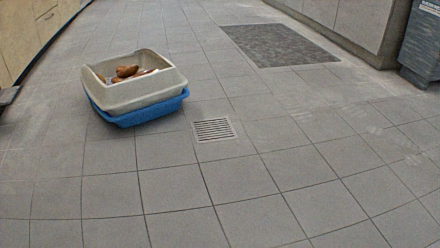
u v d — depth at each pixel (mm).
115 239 608
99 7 2862
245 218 731
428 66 1336
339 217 742
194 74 1439
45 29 1542
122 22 2250
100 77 1169
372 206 776
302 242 663
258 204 779
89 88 977
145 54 1309
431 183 854
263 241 663
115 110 931
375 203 787
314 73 1529
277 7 2806
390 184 857
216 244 644
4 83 983
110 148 926
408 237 659
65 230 591
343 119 1174
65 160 839
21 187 683
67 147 897
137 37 1902
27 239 514
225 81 1393
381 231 688
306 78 1472
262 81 1414
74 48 1723
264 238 672
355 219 733
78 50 1690
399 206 771
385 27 1415
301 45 1878
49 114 1056
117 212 693
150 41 1832
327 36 2089
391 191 829
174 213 722
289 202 791
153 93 987
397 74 1613
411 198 798
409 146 1034
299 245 654
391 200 795
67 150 884
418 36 1347
